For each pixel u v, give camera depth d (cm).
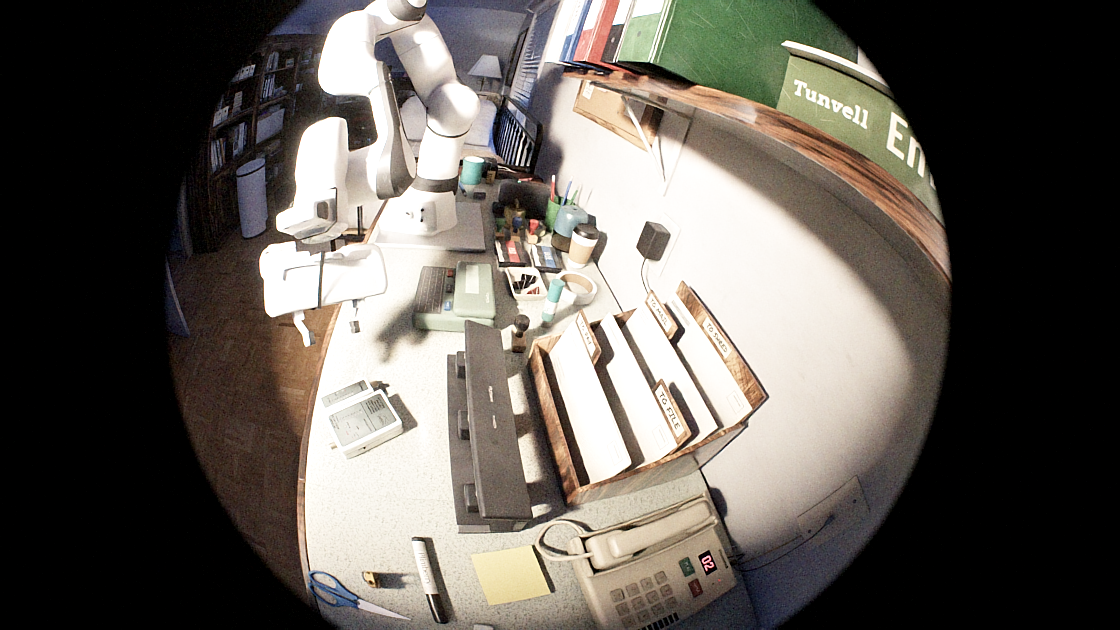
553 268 81.5
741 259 45.5
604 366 50.6
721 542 35.9
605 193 90.6
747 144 42.0
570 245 85.3
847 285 27.2
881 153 8.5
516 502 31.1
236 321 113.7
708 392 43.3
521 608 25.2
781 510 30.3
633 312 54.9
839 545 17.2
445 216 82.9
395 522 30.3
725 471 43.4
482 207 103.5
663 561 30.5
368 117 279.0
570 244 85.4
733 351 41.1
